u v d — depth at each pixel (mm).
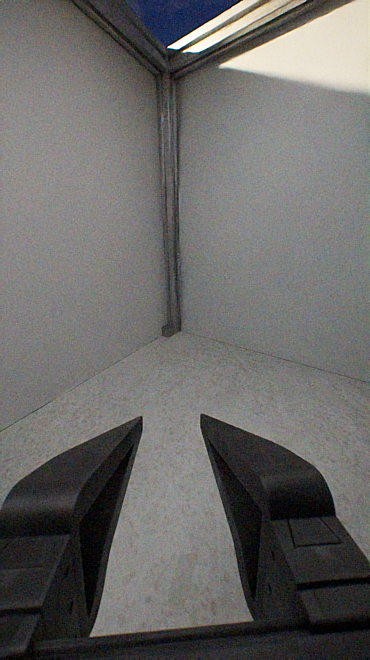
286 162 477
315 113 425
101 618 207
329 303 522
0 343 381
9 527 52
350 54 375
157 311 749
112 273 554
